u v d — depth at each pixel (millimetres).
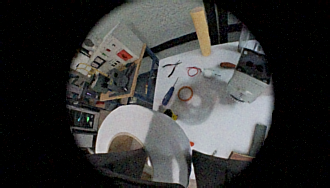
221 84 327
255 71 133
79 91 1129
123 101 1825
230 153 237
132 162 57
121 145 124
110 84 478
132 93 464
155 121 90
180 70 445
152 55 680
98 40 424
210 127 300
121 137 114
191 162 89
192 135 322
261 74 125
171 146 77
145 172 899
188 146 100
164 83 468
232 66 306
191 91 370
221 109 301
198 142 303
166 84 460
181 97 396
